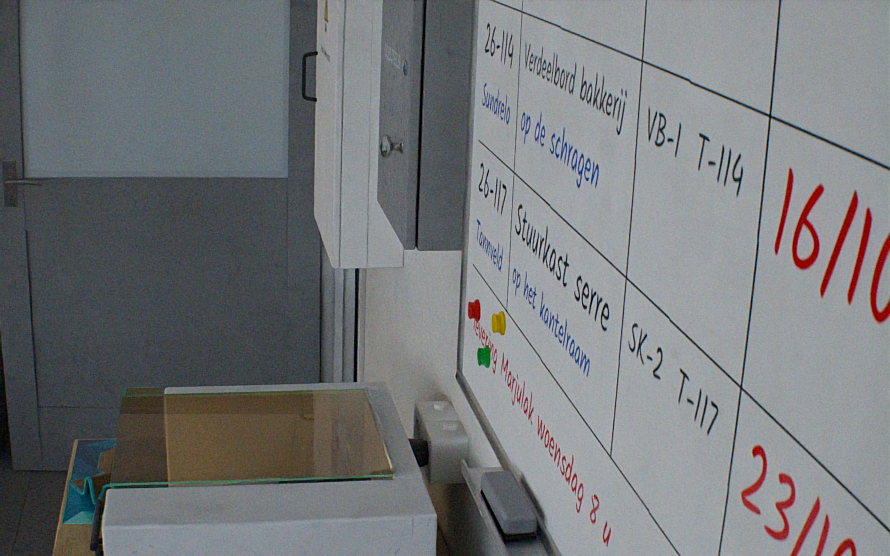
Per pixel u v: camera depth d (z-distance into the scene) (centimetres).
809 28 74.9
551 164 133.4
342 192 234.0
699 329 94.0
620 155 111.2
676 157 97.8
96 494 207.0
